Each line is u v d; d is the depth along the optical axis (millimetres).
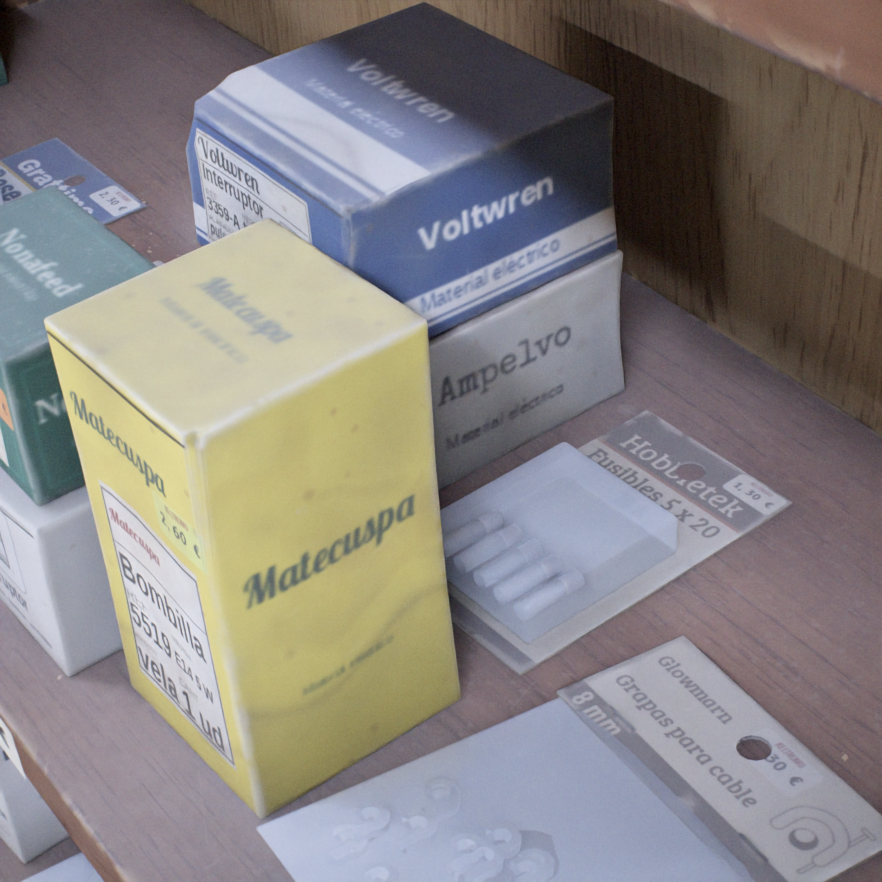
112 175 704
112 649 492
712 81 544
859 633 479
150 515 414
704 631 485
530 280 524
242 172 515
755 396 564
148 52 789
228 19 801
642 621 489
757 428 551
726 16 128
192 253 431
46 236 483
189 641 429
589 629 487
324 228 487
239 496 391
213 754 450
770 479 532
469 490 538
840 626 482
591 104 508
